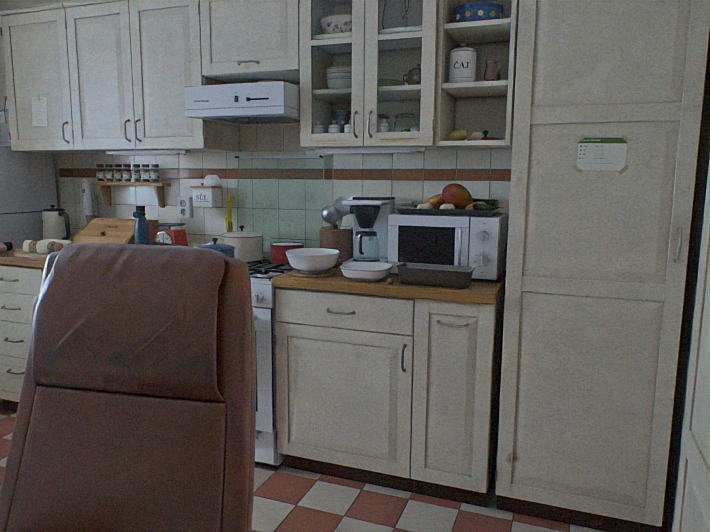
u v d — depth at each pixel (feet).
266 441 8.077
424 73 7.435
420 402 7.229
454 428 7.122
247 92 7.869
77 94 9.477
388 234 7.737
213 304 3.902
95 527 3.913
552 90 6.207
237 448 3.855
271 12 8.071
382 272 7.255
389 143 7.729
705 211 4.639
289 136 9.386
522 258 6.559
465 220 7.346
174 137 8.925
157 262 4.021
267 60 8.190
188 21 8.574
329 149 8.248
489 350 6.826
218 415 3.894
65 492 3.995
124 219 10.344
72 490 3.985
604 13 5.931
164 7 8.665
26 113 9.932
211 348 3.871
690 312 6.534
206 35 8.479
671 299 6.077
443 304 6.947
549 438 6.741
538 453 6.812
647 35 5.823
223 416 3.894
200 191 9.757
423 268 7.035
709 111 6.236
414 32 7.408
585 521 6.950
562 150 6.255
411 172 8.752
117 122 9.276
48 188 11.037
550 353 6.601
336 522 7.020
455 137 7.729
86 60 9.322
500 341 7.643
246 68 8.324
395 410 7.385
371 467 7.604
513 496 6.989
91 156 10.893
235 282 3.987
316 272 7.746
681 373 6.798
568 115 6.182
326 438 7.790
